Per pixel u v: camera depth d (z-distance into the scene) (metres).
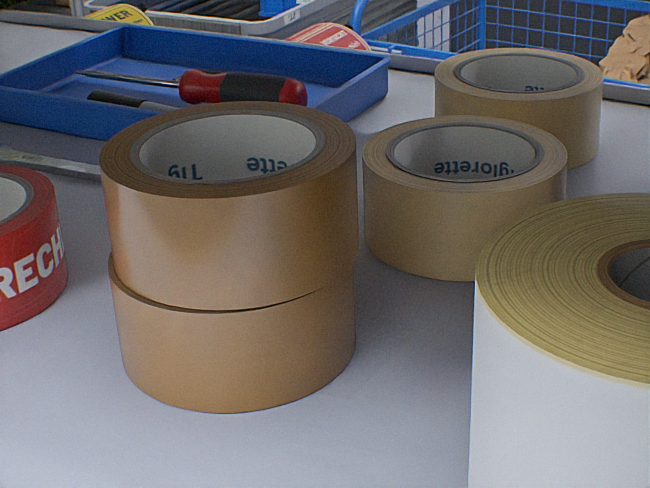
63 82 0.843
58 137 0.745
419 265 0.540
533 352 0.294
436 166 0.605
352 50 0.866
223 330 0.424
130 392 0.459
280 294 0.423
